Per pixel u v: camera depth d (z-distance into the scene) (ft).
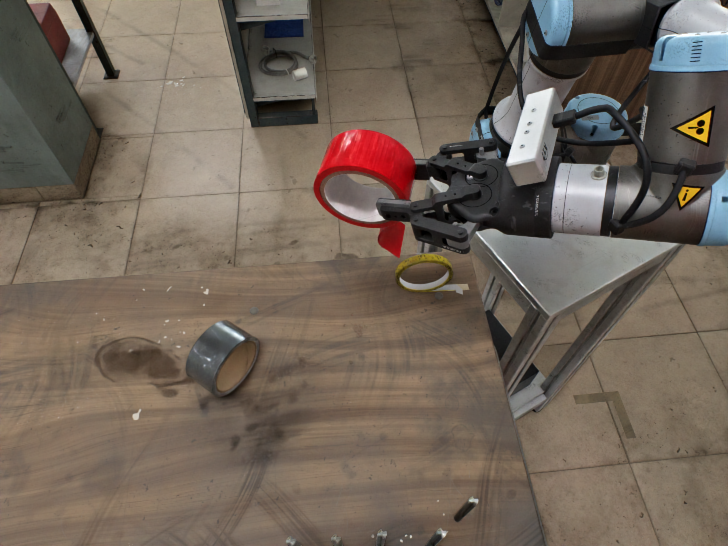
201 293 2.725
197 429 2.318
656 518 4.706
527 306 2.742
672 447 5.069
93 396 2.401
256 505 2.141
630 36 1.761
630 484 4.871
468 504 1.826
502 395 2.420
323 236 6.528
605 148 2.457
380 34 9.110
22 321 2.622
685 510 4.746
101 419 2.340
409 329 2.614
